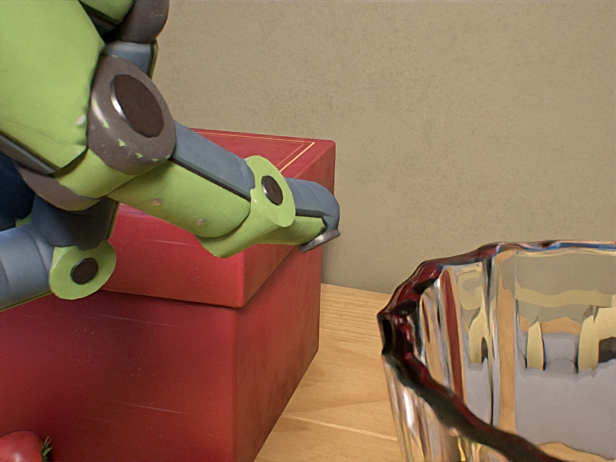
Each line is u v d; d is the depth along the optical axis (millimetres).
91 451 420
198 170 167
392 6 585
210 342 385
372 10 590
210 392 393
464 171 602
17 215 198
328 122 624
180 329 387
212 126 657
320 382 509
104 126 146
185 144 165
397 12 585
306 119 629
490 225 607
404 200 622
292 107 630
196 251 367
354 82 609
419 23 582
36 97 139
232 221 179
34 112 140
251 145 490
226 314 379
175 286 375
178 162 163
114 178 154
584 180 576
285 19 613
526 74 569
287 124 636
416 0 578
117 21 160
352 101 614
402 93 600
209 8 629
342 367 527
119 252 377
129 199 164
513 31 564
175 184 164
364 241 642
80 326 400
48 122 142
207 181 170
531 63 566
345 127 621
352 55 604
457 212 612
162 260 373
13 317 408
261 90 635
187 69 650
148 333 392
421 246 628
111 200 185
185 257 369
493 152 591
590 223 583
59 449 425
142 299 387
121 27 164
